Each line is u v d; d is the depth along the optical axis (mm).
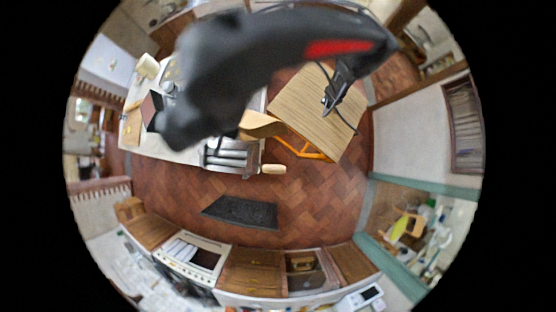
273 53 60
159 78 512
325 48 77
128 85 774
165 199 1365
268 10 51
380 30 61
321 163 1390
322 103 498
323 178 1382
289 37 54
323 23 52
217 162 375
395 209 1248
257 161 478
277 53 61
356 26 56
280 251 1261
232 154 375
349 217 1360
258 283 682
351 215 1362
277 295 533
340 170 1386
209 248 1065
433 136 383
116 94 706
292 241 1348
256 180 1383
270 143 1397
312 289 819
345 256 983
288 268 1228
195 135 112
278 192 1376
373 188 1374
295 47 65
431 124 397
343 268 779
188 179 1378
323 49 78
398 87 1445
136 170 1377
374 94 1429
